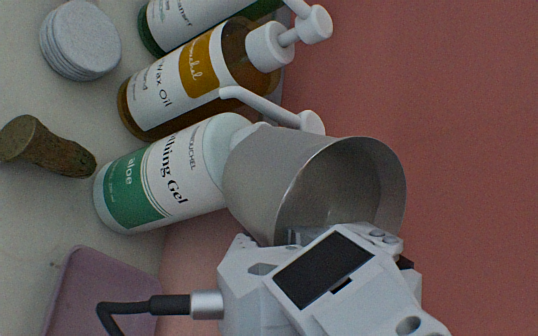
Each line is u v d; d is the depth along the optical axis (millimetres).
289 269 189
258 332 198
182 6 487
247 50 415
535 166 320
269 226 269
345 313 156
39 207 419
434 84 390
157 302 224
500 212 323
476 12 391
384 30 443
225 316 221
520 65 352
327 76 465
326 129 441
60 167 409
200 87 430
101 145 469
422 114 386
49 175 431
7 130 400
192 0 480
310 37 392
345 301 158
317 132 355
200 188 383
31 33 448
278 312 198
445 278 328
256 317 198
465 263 324
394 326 149
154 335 448
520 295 297
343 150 309
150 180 406
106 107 482
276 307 198
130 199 422
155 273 477
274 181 275
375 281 159
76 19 451
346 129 427
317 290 169
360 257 172
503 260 311
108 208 439
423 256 343
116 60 469
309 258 188
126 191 423
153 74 459
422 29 417
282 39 409
